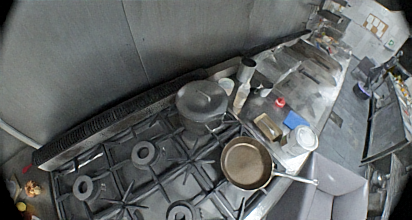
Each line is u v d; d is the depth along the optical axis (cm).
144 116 77.8
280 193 57.1
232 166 62.8
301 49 159.2
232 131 77.7
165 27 66.1
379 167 112.3
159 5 55.8
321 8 175.6
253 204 53.8
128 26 53.8
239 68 101.9
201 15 74.1
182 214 52.7
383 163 106.1
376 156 115.8
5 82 26.0
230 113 87.6
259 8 100.1
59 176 52.3
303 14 164.1
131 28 55.4
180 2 60.8
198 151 69.3
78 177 53.4
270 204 53.9
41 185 45.5
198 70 91.0
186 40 80.8
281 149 72.3
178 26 70.4
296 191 75.2
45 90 43.3
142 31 59.8
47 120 51.0
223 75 104.6
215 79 101.1
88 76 56.0
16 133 37.3
